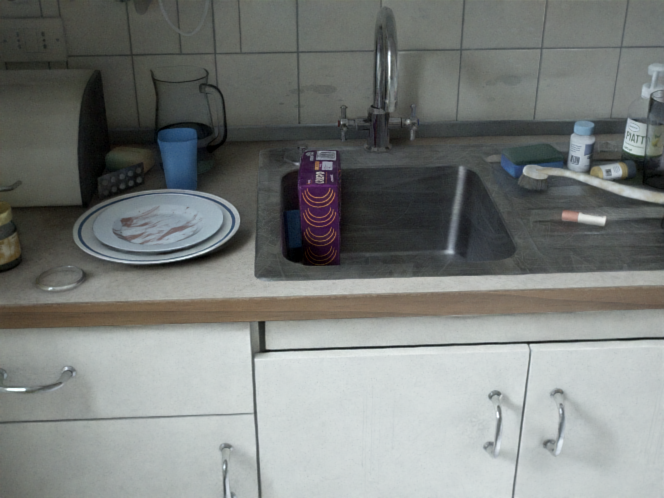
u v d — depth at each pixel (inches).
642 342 51.55
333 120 67.88
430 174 63.60
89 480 53.44
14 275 49.49
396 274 49.28
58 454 52.40
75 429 51.62
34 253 51.77
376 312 48.09
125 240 51.72
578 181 61.32
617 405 53.04
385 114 63.86
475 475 54.96
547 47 66.19
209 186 60.22
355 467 54.12
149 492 54.13
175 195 56.64
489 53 66.13
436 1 64.14
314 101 67.10
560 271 49.68
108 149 64.14
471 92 67.46
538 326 51.00
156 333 48.90
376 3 63.97
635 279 49.05
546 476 55.32
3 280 49.00
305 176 57.63
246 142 67.46
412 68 66.34
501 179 61.63
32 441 51.85
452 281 48.87
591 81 67.59
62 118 56.96
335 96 67.01
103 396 50.65
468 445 53.82
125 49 64.49
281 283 48.69
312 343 50.67
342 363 50.52
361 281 48.88
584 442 54.22
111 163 61.92
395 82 56.22
